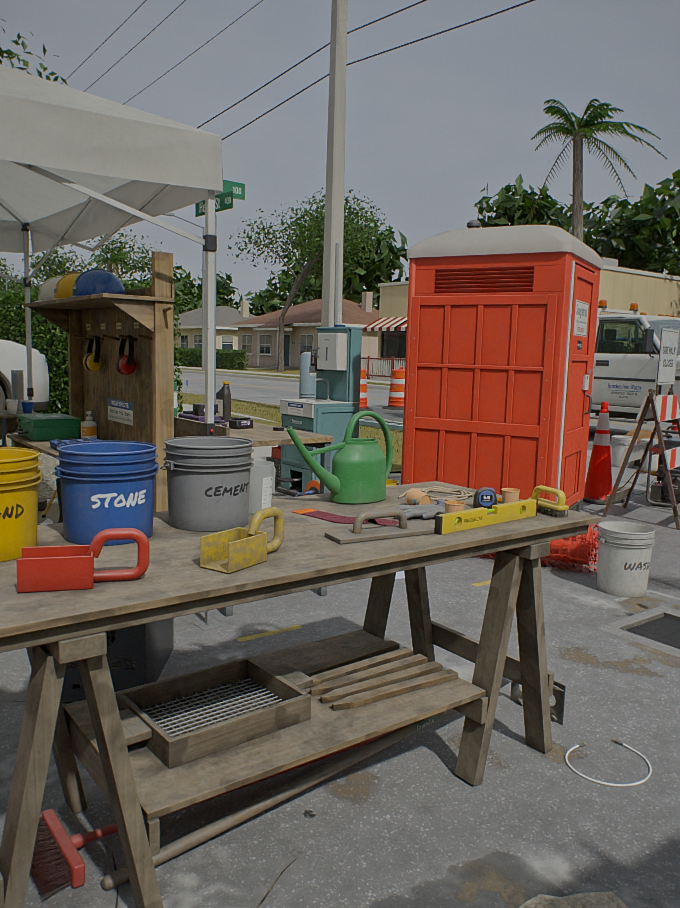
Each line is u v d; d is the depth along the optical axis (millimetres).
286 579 1659
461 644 2729
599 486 6813
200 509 2019
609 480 6827
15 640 1346
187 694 2139
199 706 2097
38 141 2791
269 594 1667
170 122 3192
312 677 2260
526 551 2220
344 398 6646
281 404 6768
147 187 3877
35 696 1450
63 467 1859
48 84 3247
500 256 5416
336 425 6562
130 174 3015
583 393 6017
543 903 1786
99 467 1823
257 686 2218
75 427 4110
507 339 5454
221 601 1594
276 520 1848
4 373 7973
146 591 1521
